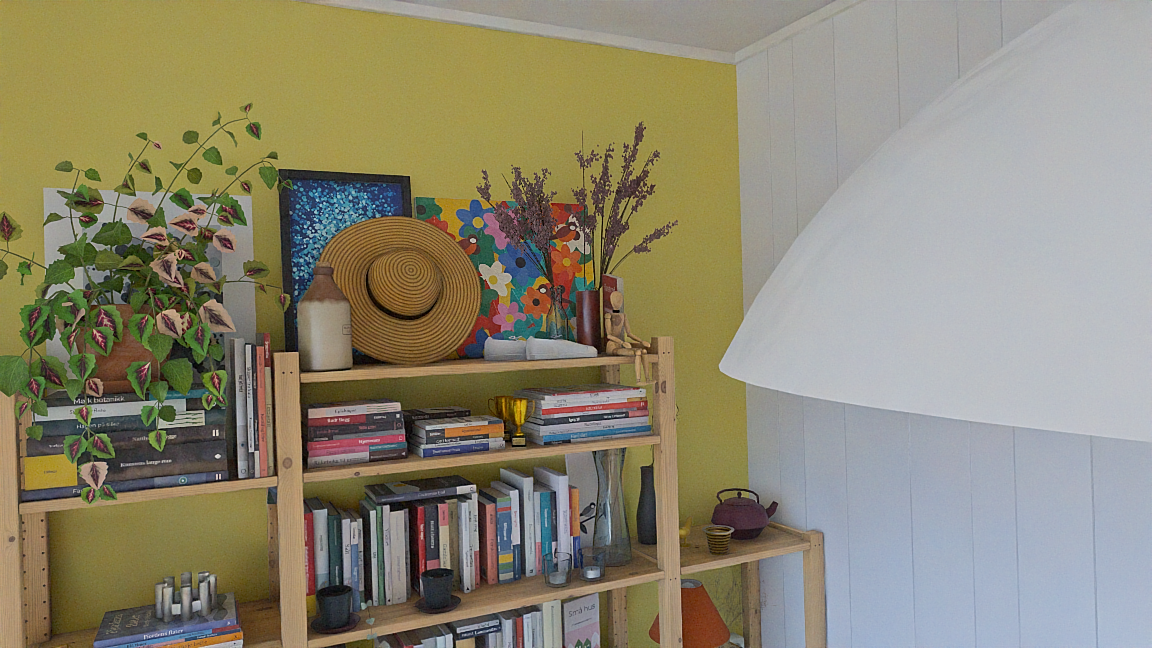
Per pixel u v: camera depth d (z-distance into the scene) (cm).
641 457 219.6
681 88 227.1
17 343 156.5
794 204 214.8
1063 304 12.6
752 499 214.2
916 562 181.4
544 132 207.8
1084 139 14.3
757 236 229.2
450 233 193.2
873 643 193.7
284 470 148.5
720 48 229.5
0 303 155.4
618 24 208.5
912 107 179.0
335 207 182.6
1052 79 16.5
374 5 186.6
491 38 201.6
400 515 169.3
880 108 187.3
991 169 15.8
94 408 136.2
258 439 147.4
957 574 171.7
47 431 133.2
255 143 176.5
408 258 174.0
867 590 195.0
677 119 226.4
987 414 12.7
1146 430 10.8
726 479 232.3
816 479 210.0
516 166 204.2
